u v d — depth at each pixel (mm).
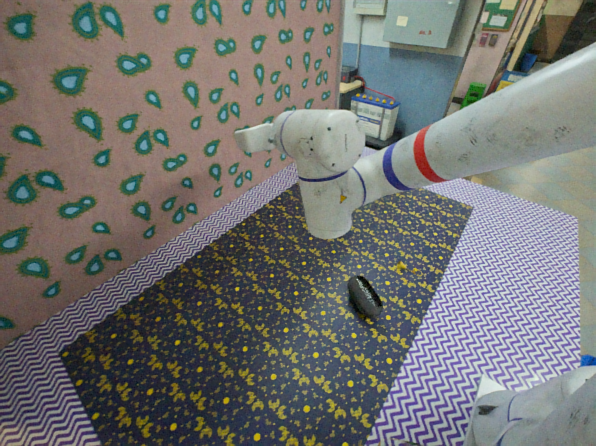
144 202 845
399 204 1137
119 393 609
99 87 627
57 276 727
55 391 612
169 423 566
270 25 938
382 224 1043
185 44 741
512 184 2712
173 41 713
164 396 605
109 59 619
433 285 827
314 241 977
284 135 470
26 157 574
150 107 739
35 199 618
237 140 568
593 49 217
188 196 973
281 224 1049
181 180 921
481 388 604
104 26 585
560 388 383
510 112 274
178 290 823
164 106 768
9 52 489
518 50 5553
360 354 674
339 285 832
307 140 405
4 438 542
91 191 709
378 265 890
